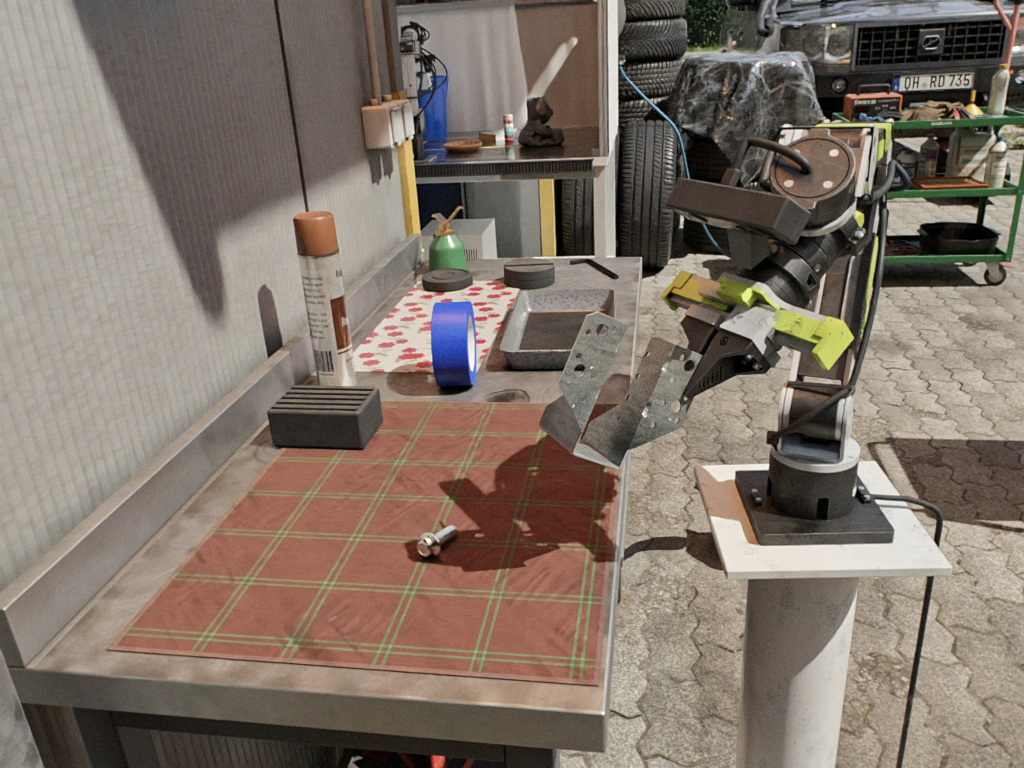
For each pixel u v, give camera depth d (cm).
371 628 72.1
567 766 163.8
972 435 276.9
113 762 77.8
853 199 66.5
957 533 227.1
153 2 93.6
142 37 91.9
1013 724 166.7
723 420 297.9
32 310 76.2
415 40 330.4
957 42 591.6
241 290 114.5
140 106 91.7
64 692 70.6
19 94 74.5
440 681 66.0
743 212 63.6
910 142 852.0
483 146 359.0
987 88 566.6
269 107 121.9
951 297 405.1
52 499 79.0
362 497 92.6
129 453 90.6
